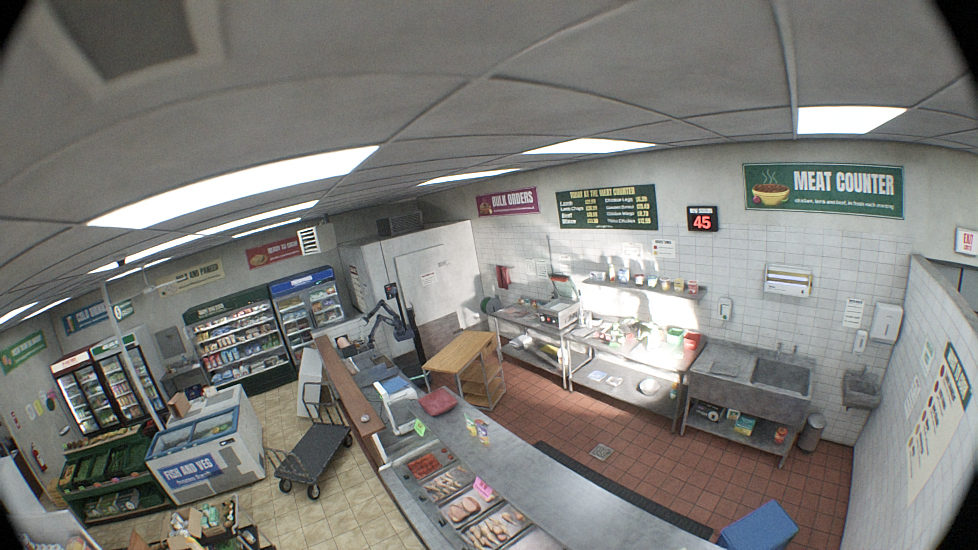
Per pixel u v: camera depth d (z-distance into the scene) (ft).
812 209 5.980
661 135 6.207
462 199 20.652
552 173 14.177
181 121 1.233
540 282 16.954
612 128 5.066
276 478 10.113
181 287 15.838
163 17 0.465
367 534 7.759
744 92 2.447
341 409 15.227
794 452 6.457
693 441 9.036
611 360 14.297
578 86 2.580
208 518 5.050
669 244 10.565
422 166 6.920
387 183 9.172
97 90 0.501
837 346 5.835
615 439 10.426
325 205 11.610
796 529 3.613
